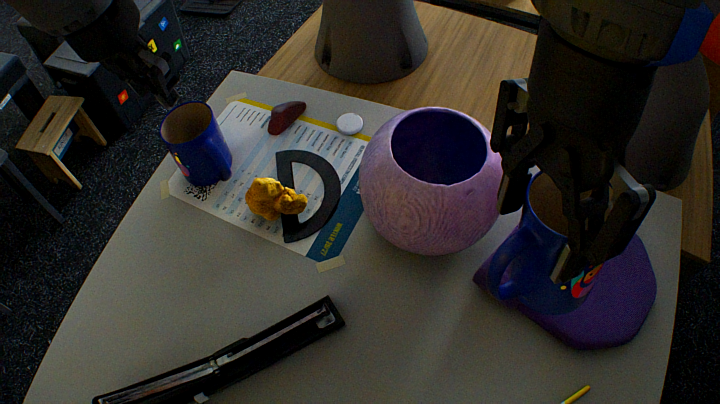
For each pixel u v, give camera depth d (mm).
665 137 650
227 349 515
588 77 210
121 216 1570
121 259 621
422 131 619
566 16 193
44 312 1378
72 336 559
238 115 748
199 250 620
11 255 1520
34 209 1633
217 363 495
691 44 181
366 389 504
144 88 506
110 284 601
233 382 511
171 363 535
